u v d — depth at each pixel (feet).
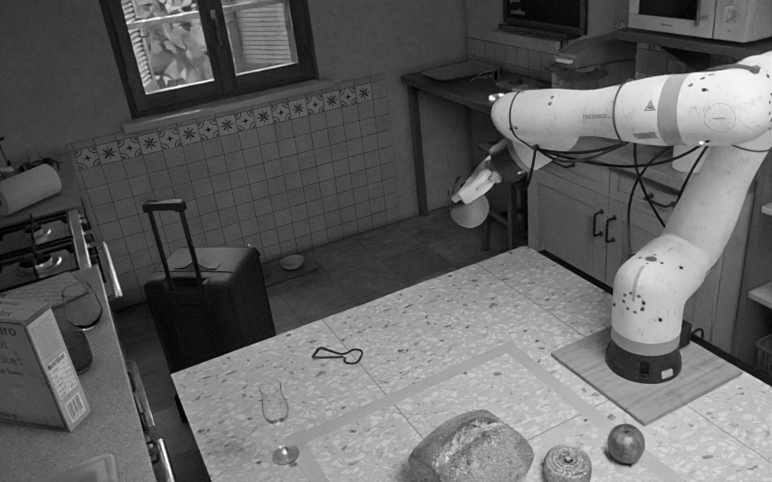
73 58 10.195
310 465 4.294
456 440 3.911
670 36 7.288
